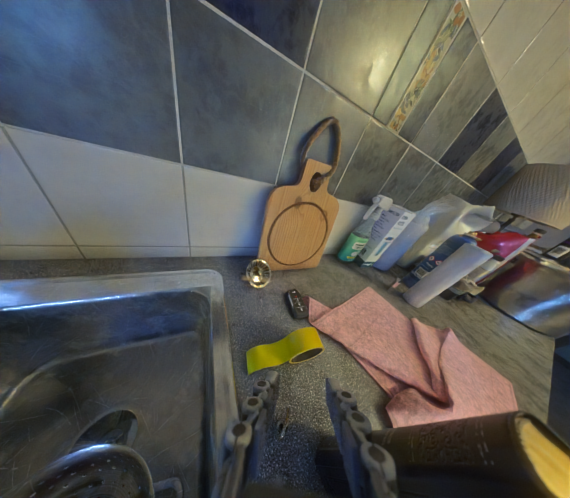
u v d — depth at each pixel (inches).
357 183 18.45
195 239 15.37
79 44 7.05
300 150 13.61
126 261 13.67
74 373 11.92
